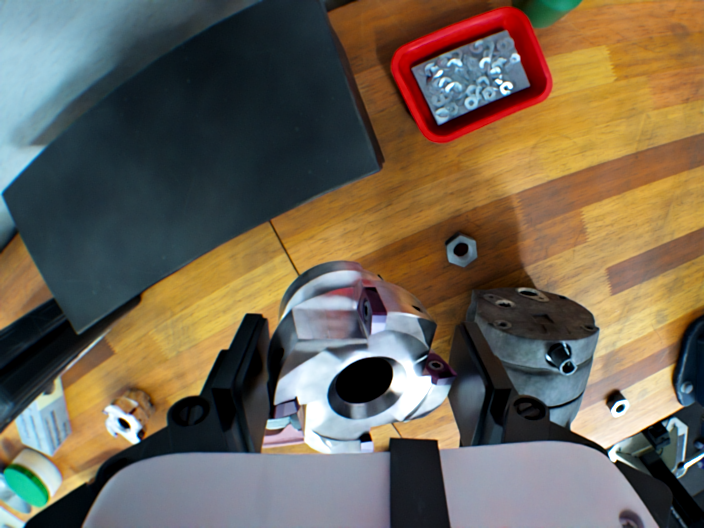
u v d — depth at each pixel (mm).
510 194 374
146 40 167
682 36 330
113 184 154
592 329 316
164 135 154
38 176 130
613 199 403
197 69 145
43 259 152
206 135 163
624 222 419
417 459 58
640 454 1994
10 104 108
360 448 123
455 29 269
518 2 271
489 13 268
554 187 381
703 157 405
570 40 313
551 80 307
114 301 183
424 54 288
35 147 168
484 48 293
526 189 375
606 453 98
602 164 381
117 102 135
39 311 177
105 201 156
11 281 241
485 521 51
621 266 445
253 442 87
